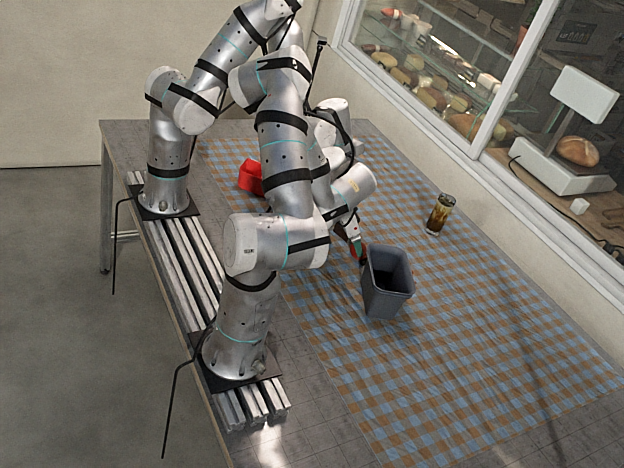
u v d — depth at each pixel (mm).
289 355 1409
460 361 1551
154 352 2258
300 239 1065
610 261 1831
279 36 1489
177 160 1566
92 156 3118
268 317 1181
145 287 2526
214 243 1679
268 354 1336
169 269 1485
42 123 2864
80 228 2722
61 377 2062
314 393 1336
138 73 2920
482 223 2213
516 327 1735
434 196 2271
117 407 2026
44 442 1858
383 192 2188
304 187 1108
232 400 1215
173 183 1612
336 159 1477
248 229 1028
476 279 1884
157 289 2535
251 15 1386
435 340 1592
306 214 1095
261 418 1216
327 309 1578
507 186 2173
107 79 2866
